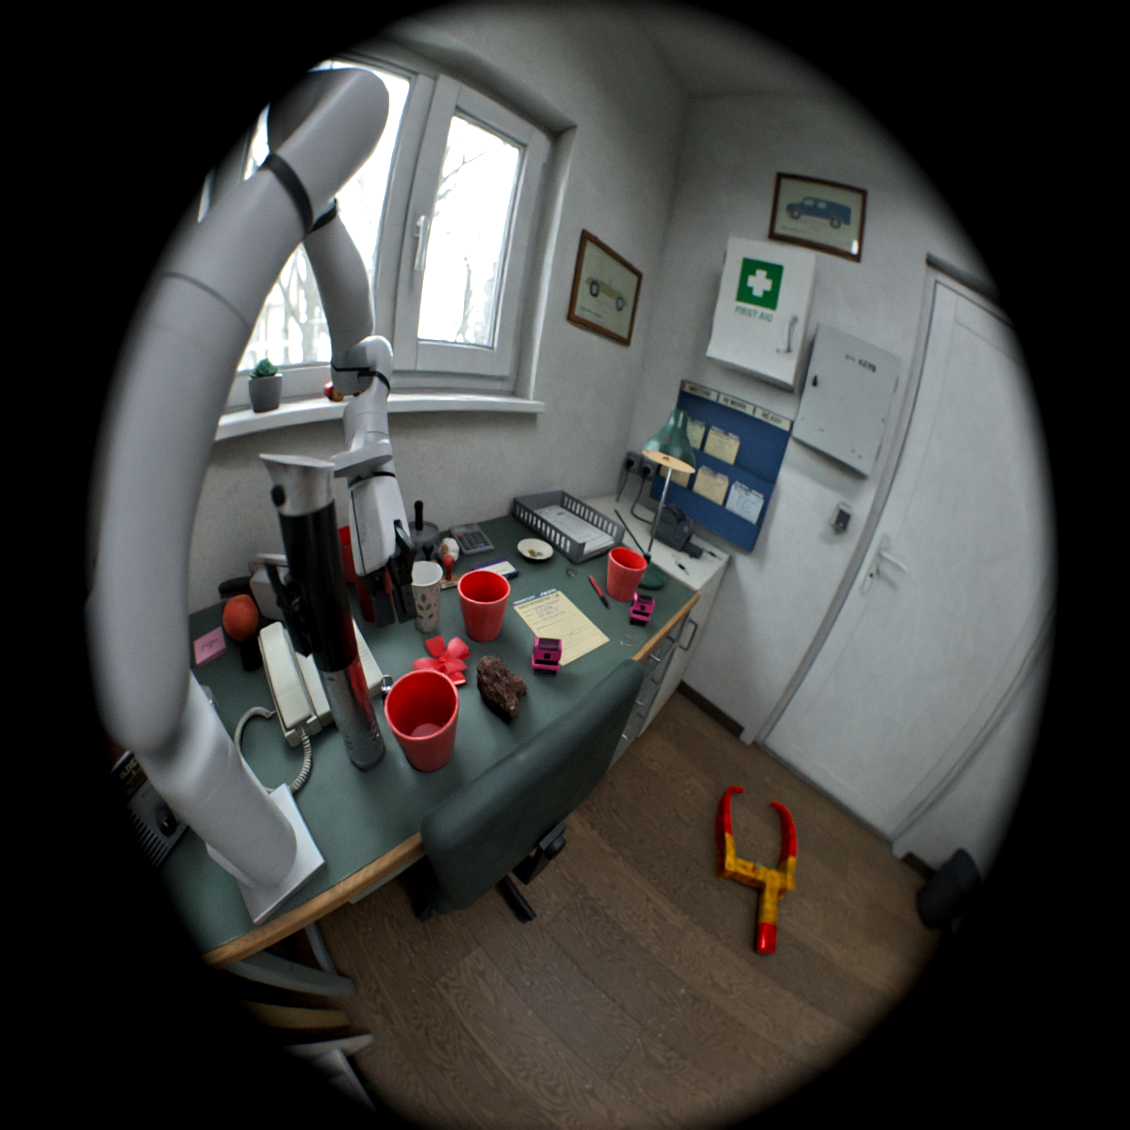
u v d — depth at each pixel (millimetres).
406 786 383
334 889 243
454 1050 404
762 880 841
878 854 891
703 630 1535
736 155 794
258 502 525
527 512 1096
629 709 489
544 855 468
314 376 593
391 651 568
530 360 1017
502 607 625
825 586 1082
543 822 416
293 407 512
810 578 1124
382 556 368
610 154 757
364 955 528
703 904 840
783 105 547
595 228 893
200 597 451
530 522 1125
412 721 445
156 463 84
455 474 950
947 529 698
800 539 1127
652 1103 326
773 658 1299
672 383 1363
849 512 925
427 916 654
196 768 128
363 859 285
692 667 1620
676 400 1372
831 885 830
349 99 90
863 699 1047
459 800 272
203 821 128
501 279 858
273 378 450
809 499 1068
